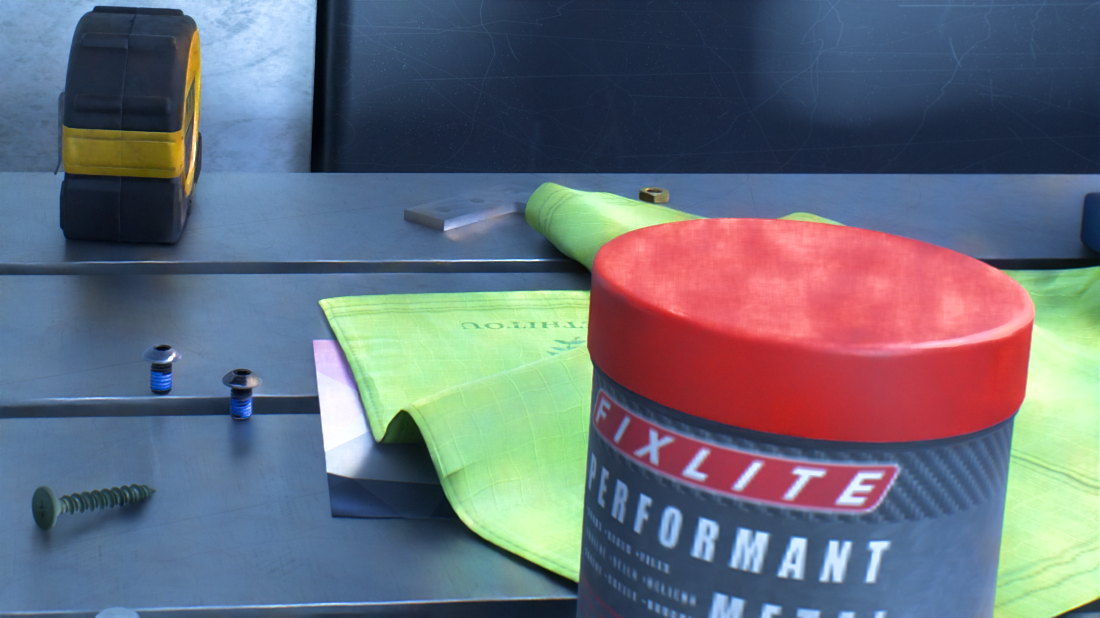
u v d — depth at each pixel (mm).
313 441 527
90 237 696
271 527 474
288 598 439
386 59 1082
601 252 369
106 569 450
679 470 339
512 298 646
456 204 747
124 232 695
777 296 347
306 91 1103
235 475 504
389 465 513
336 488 497
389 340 599
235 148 1104
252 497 491
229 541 466
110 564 452
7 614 428
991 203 794
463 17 1084
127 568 450
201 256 685
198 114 749
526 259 696
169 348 557
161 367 554
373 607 439
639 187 798
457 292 649
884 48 1120
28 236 701
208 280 659
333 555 461
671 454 340
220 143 1102
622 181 807
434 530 476
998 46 1129
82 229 695
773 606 334
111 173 691
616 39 1098
